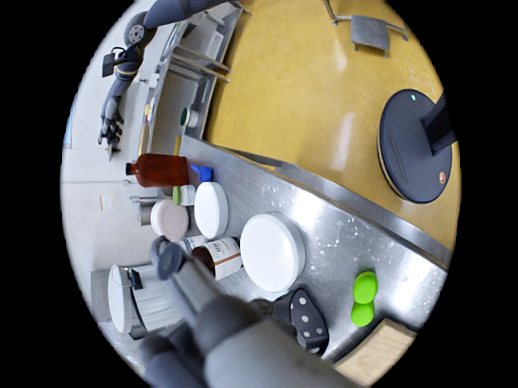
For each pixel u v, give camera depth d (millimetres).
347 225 166
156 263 54
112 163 1328
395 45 499
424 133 373
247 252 237
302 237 207
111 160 1304
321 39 928
